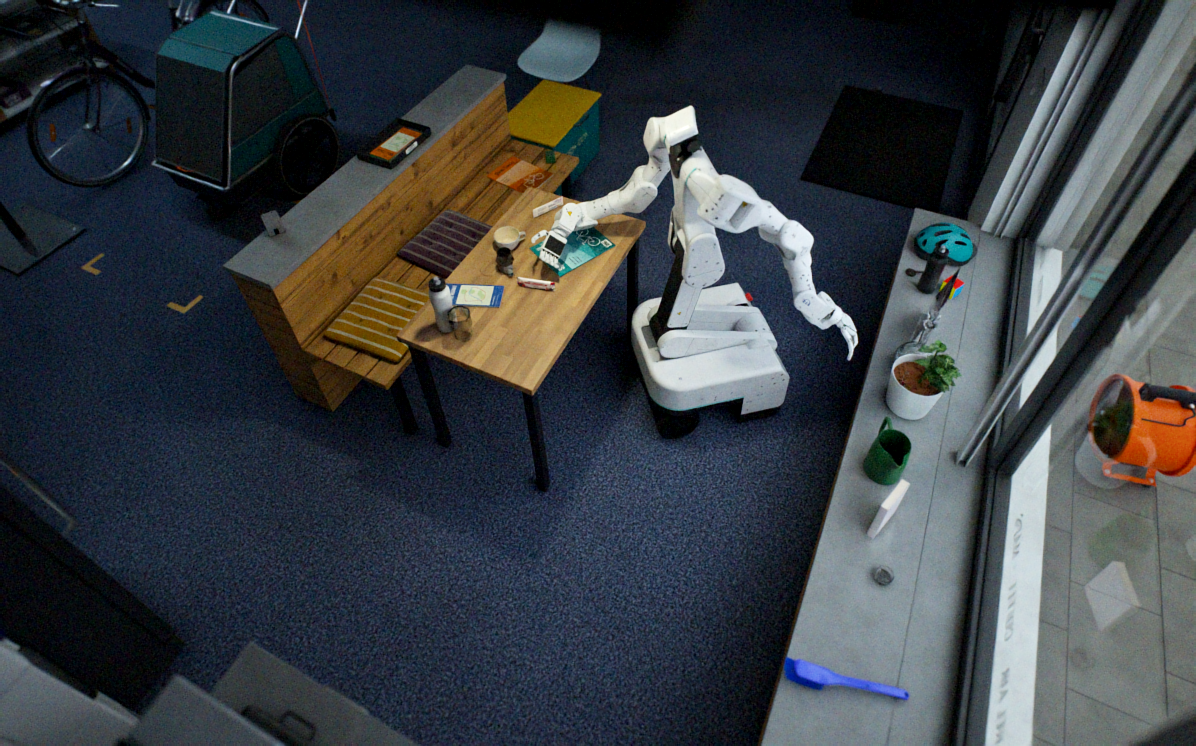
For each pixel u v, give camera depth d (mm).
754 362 2967
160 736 1285
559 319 2662
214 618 2653
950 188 4345
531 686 2481
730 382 2925
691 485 3001
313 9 6184
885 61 5413
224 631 2621
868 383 2773
